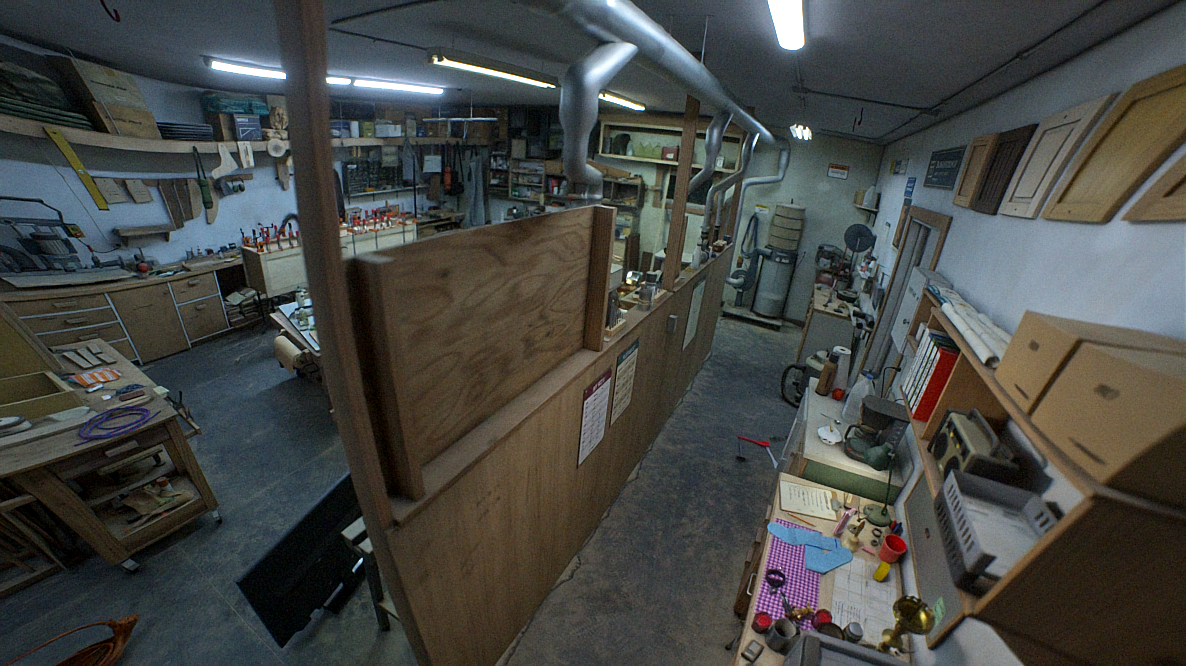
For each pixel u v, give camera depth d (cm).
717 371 482.0
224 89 405.1
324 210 64.9
